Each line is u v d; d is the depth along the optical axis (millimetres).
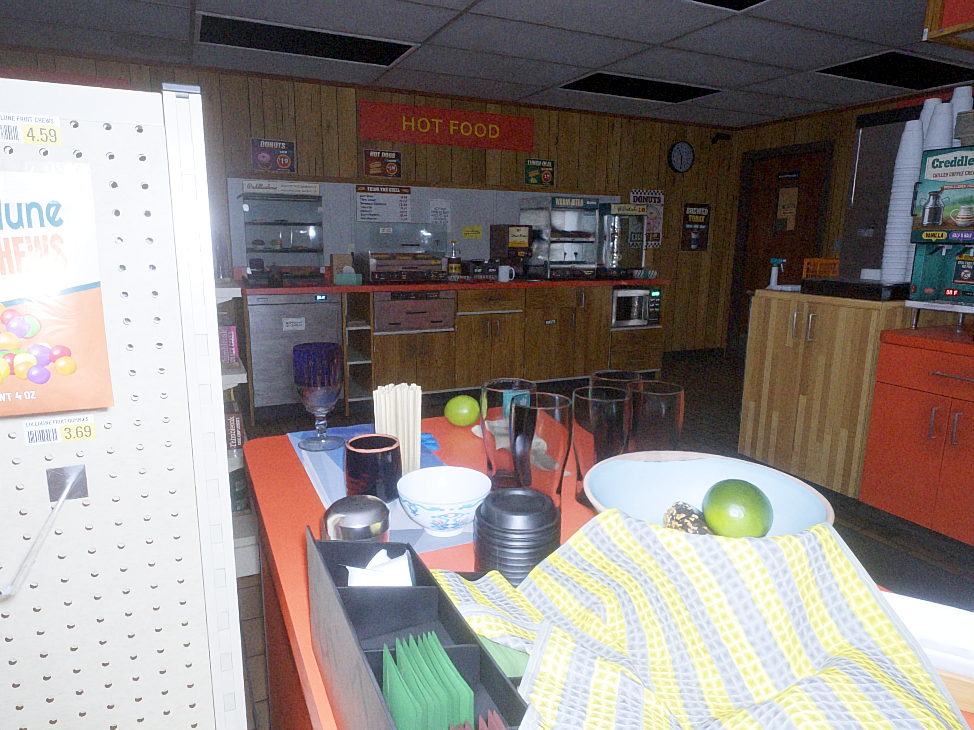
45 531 508
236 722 720
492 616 526
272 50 3872
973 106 2841
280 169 4618
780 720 429
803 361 3039
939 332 2667
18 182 429
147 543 656
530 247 5217
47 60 3932
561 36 3551
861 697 439
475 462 1068
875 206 3277
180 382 641
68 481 612
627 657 556
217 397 647
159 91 4214
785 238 6054
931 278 2702
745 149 6311
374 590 505
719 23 3307
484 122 5204
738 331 6642
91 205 449
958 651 550
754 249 6392
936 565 2488
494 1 3034
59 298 440
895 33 3428
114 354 611
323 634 515
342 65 4225
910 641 509
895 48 3680
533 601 653
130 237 599
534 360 4977
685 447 3850
